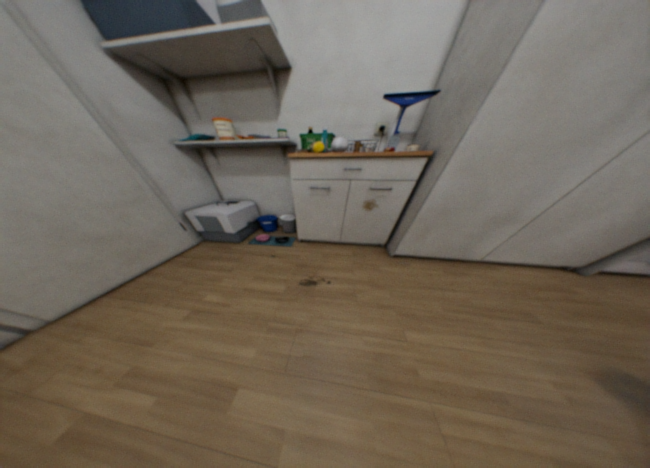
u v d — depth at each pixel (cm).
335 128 103.0
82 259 72.7
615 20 38.5
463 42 65.4
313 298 78.8
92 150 71.6
